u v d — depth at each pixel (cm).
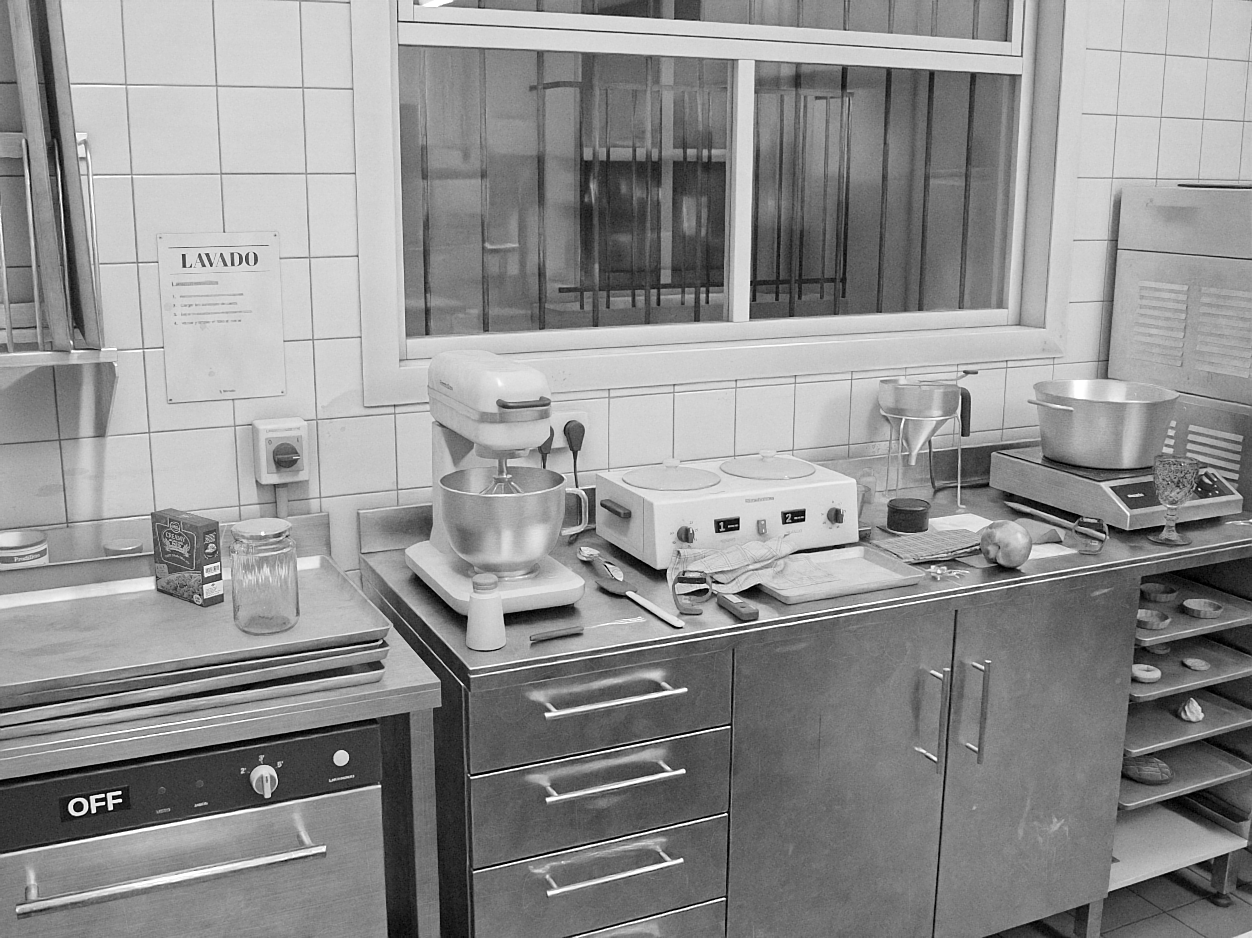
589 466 268.6
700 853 218.6
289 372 238.5
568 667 198.3
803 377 286.7
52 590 200.7
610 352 267.9
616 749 207.4
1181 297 299.2
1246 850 314.8
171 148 222.2
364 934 190.6
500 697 196.6
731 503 240.2
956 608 229.6
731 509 240.3
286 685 179.1
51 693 166.8
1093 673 250.9
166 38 218.4
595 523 268.5
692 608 217.0
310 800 182.9
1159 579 300.2
